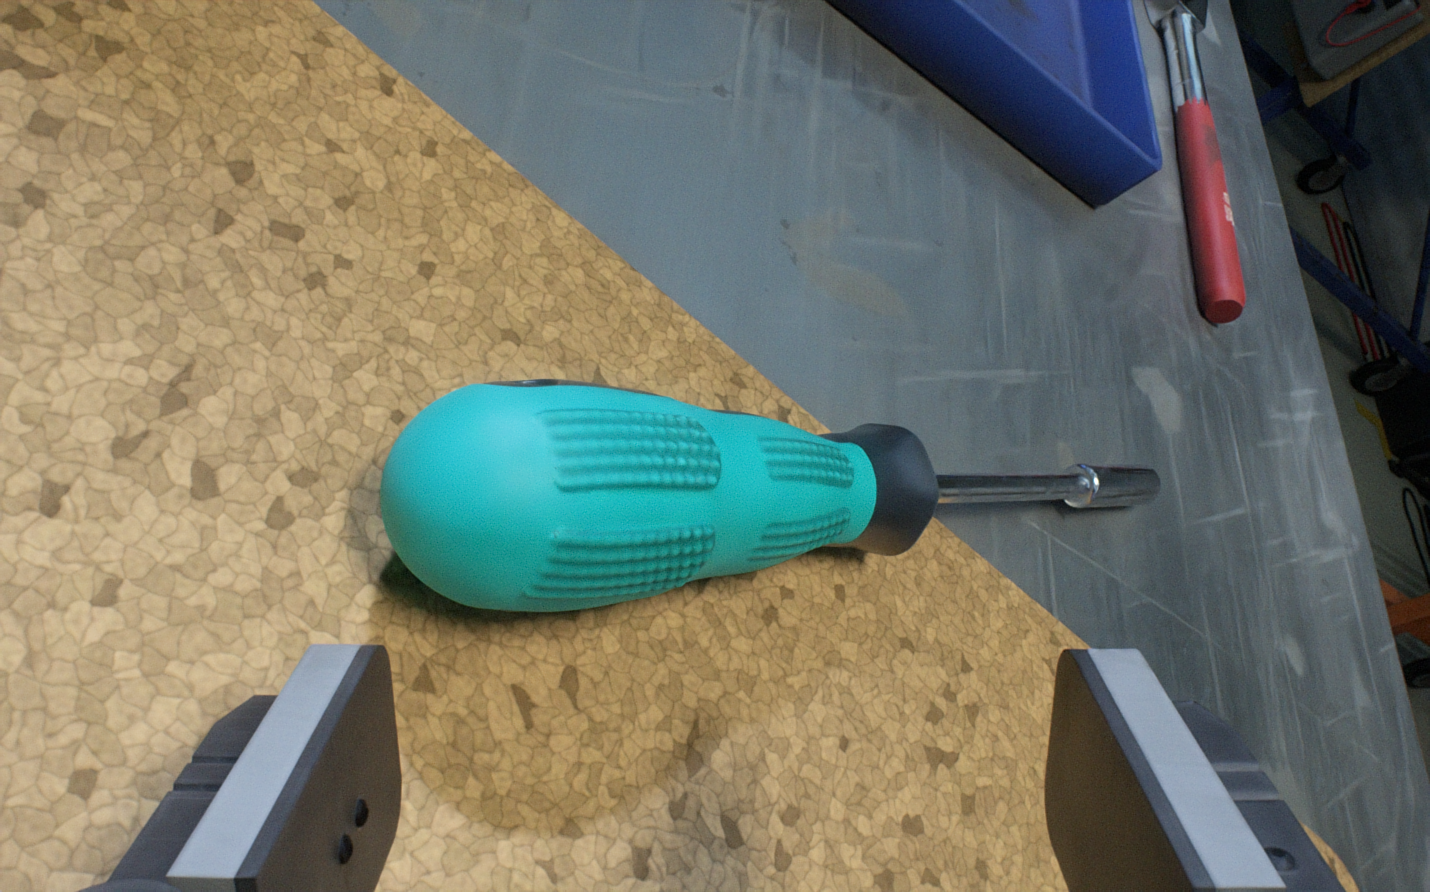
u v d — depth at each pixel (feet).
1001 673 0.765
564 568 0.482
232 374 0.522
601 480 0.484
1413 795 1.068
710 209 0.789
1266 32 13.184
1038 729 0.764
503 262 0.647
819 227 0.858
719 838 0.579
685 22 0.862
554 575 0.482
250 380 0.526
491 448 0.469
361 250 0.592
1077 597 0.866
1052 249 1.069
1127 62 1.211
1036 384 0.955
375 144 0.626
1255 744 0.935
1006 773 0.728
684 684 0.604
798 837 0.609
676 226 0.761
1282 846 0.321
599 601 0.518
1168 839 0.304
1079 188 1.134
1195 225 1.263
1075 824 0.384
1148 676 0.376
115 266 0.509
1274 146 11.632
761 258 0.801
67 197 0.508
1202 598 0.978
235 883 0.292
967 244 0.979
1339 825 0.964
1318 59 7.733
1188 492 1.039
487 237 0.648
